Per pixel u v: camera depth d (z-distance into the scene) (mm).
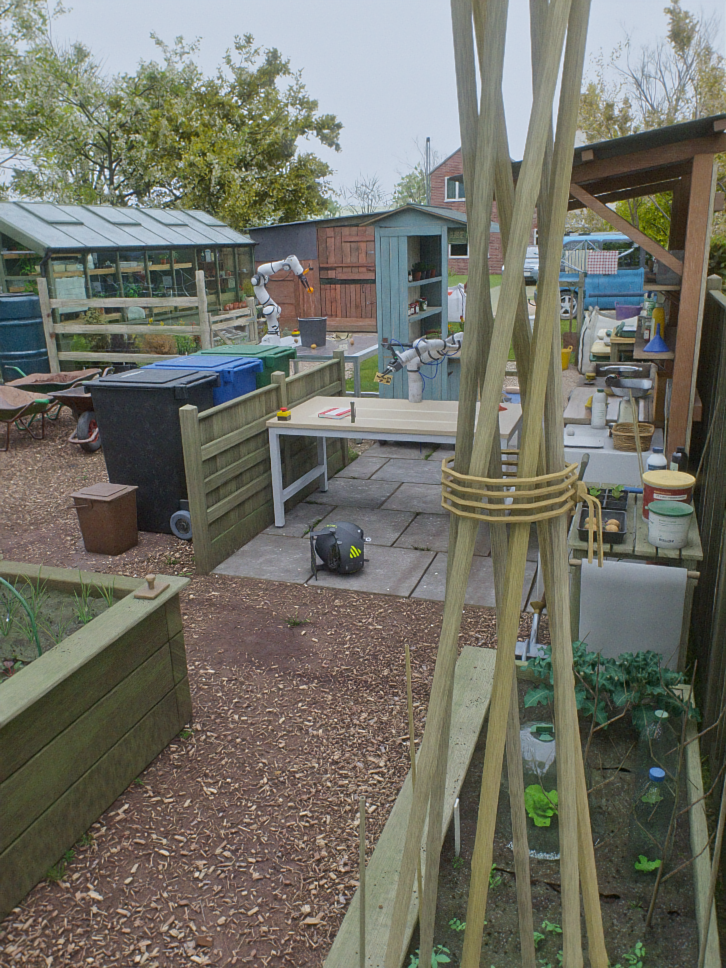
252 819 2556
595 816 1948
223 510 4604
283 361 6219
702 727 2802
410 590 4174
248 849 2427
